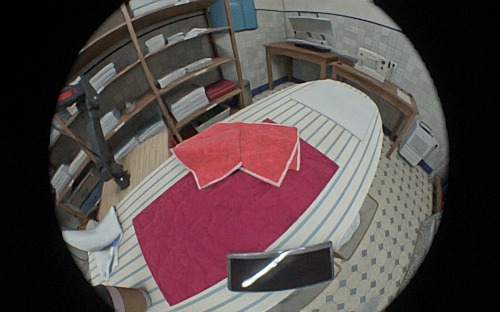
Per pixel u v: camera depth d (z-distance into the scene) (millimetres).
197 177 276
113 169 318
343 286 584
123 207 254
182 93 1228
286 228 204
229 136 287
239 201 242
